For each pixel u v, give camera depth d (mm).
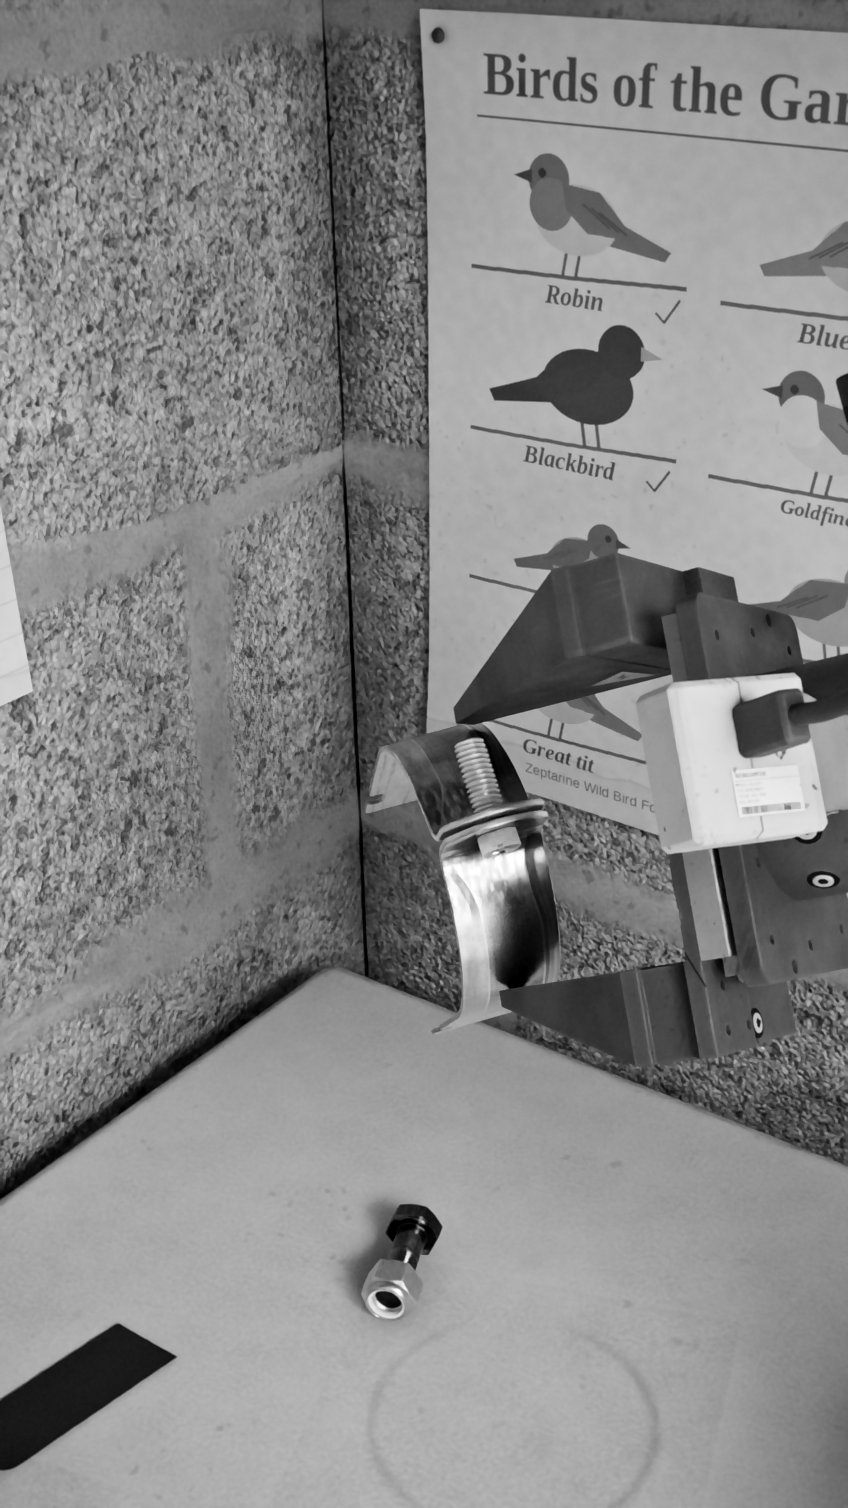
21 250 787
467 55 859
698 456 867
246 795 1010
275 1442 731
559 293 880
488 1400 748
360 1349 775
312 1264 823
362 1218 850
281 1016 1000
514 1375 760
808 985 951
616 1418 737
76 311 821
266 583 977
